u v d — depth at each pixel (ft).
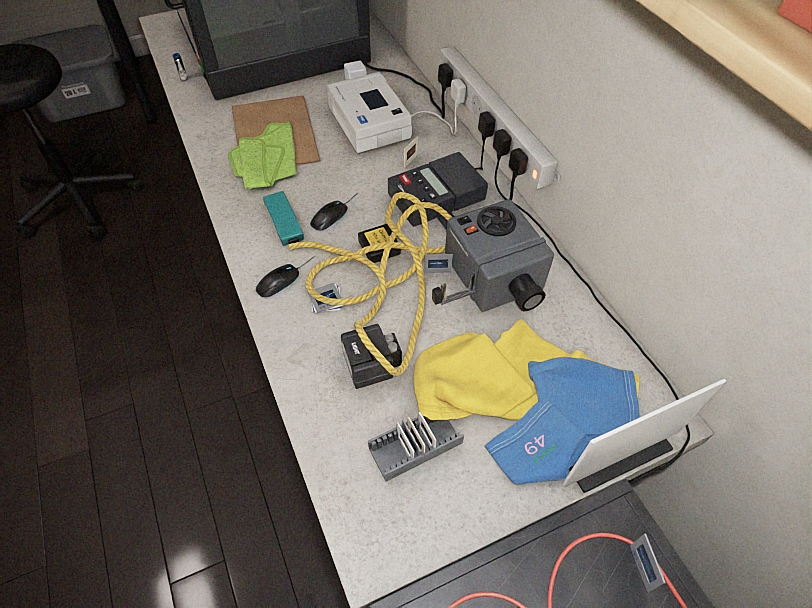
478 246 3.231
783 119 2.076
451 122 4.413
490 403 2.966
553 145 3.435
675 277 2.857
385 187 3.999
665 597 2.104
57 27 8.707
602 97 2.906
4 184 7.699
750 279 2.444
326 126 4.379
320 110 4.492
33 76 5.970
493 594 2.094
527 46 3.343
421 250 3.568
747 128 2.220
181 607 4.796
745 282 2.474
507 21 3.443
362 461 2.870
